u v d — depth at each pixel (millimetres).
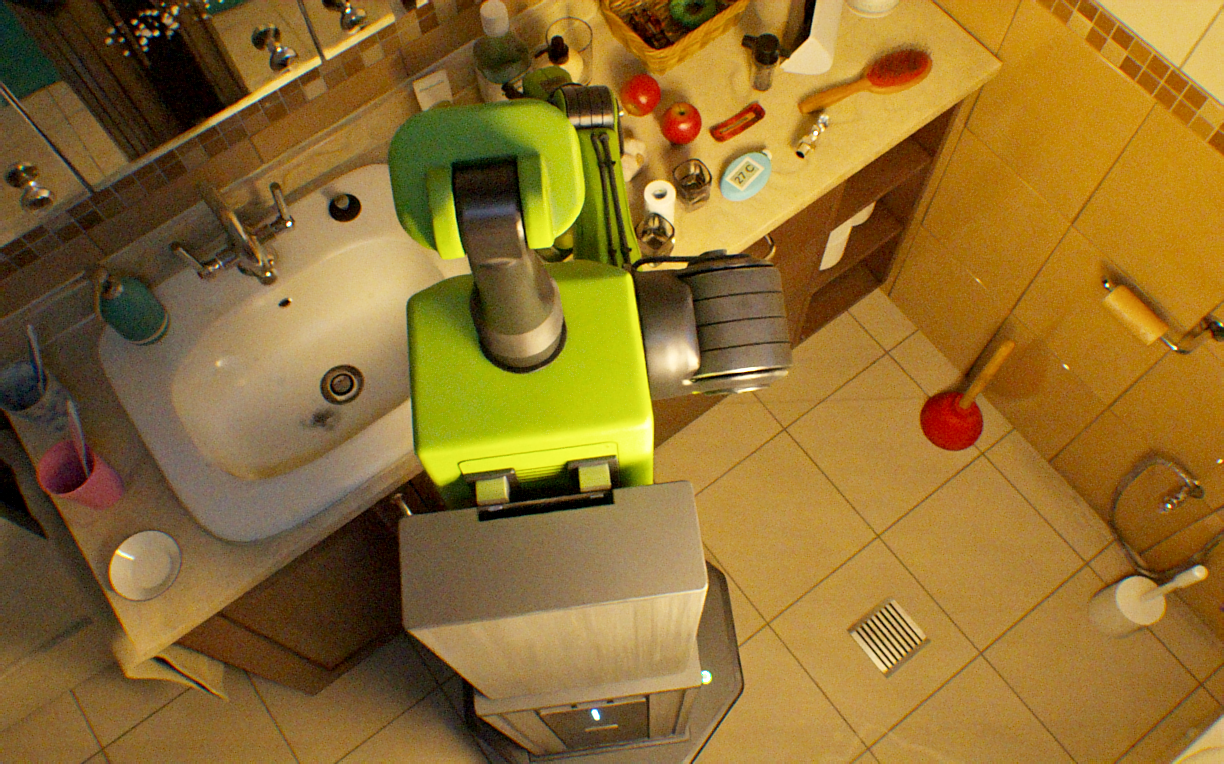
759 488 2329
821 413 2394
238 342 1591
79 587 1514
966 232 2081
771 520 2300
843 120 1675
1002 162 1866
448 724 2151
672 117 1617
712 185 1634
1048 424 2240
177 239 1564
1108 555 2249
